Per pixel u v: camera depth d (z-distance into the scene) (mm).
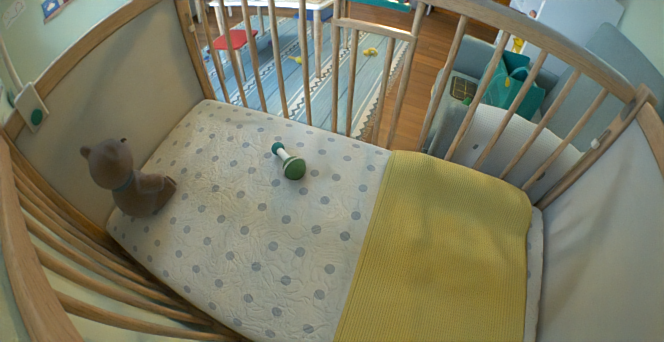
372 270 481
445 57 1987
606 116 578
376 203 565
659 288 191
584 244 436
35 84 179
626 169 347
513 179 745
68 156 338
